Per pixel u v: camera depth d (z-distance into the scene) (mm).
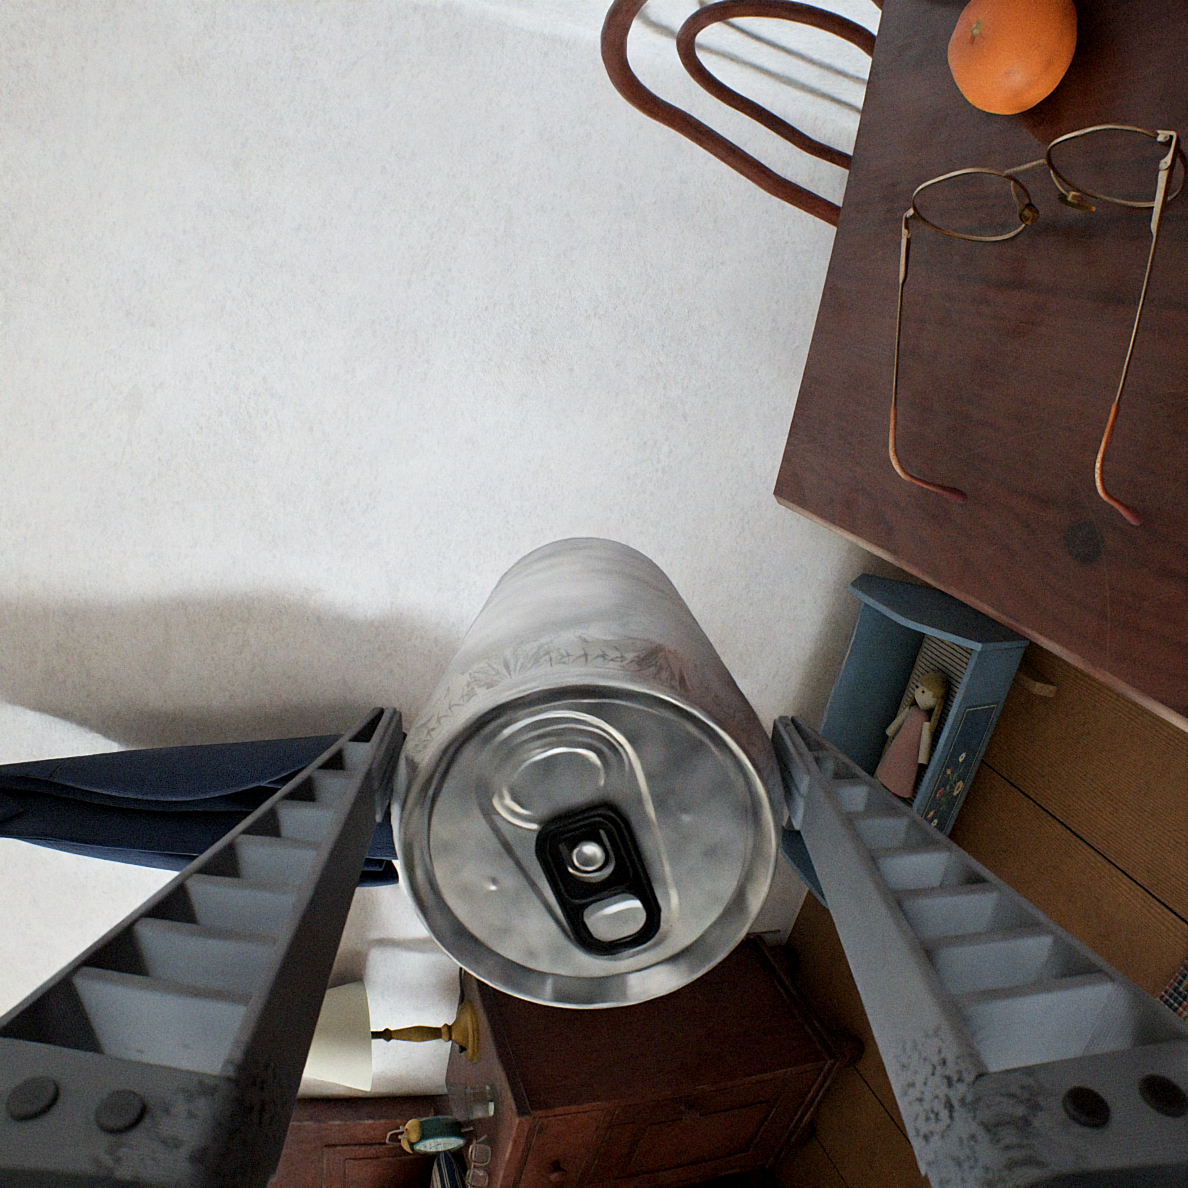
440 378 1094
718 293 1167
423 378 1087
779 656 1444
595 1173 1306
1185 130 211
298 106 900
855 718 1391
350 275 1006
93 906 1211
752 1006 1499
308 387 1043
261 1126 68
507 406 1138
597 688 123
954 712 1105
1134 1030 73
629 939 123
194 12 813
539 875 127
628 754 123
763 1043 1403
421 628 1220
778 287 1191
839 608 1448
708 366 1205
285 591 1134
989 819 1266
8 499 957
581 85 995
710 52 953
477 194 1015
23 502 966
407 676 1241
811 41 836
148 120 846
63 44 781
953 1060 71
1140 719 1014
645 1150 1322
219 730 1176
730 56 952
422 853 128
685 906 128
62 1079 60
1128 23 229
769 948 1665
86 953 76
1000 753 1263
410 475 1131
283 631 1154
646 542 1282
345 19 873
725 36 886
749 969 1606
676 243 1120
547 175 1032
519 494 1191
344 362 1046
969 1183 63
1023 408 282
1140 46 225
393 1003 1480
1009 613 284
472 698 124
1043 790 1167
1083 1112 59
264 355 1009
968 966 87
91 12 778
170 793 1007
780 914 1714
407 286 1035
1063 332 263
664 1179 1389
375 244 1001
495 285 1069
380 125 942
